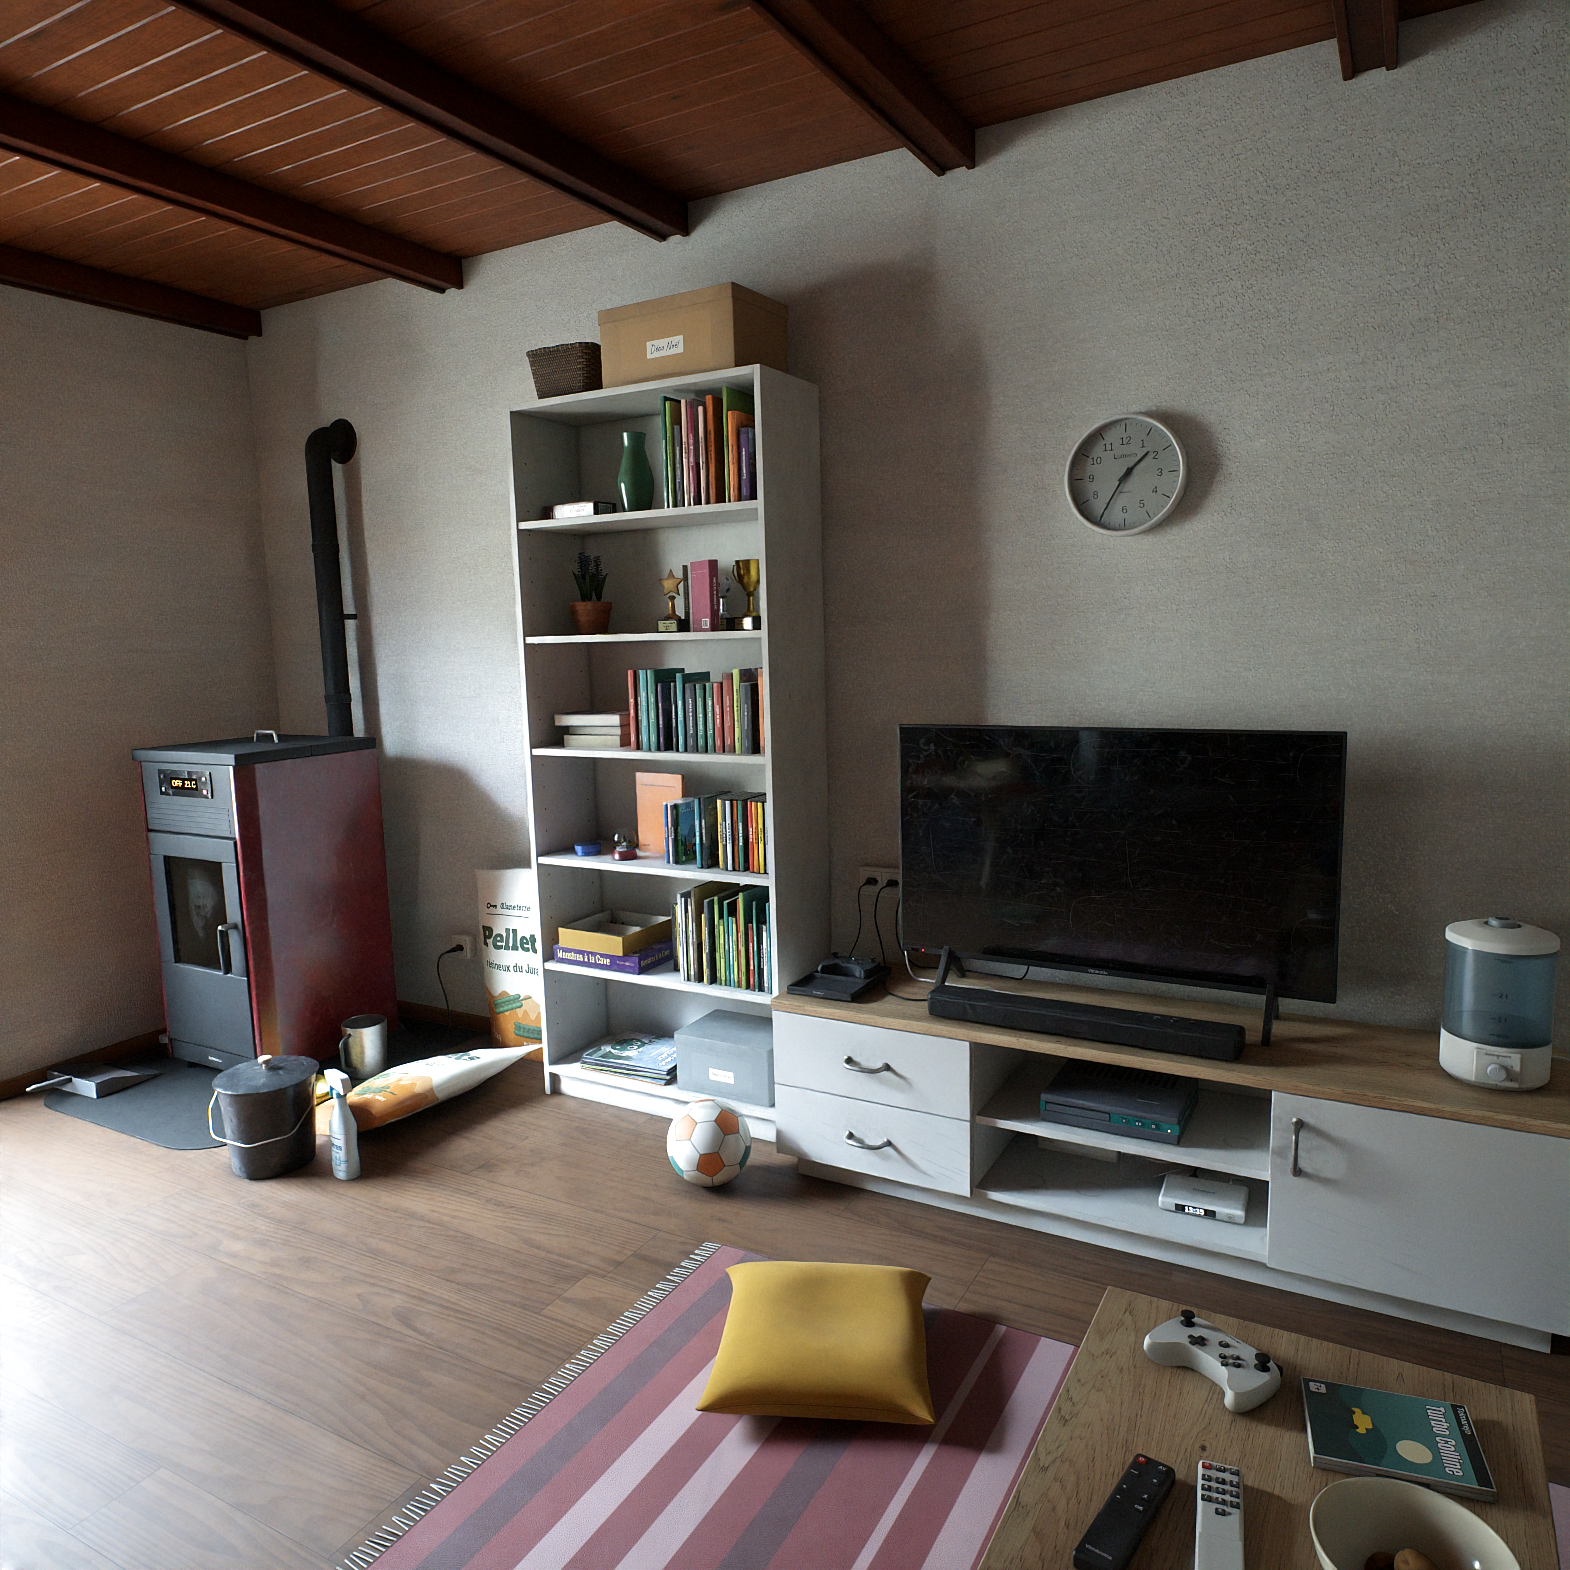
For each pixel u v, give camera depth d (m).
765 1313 2.017
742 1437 1.864
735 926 2.934
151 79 2.290
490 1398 1.986
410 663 3.777
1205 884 2.394
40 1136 3.110
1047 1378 1.988
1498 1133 1.966
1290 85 2.312
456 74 2.306
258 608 4.052
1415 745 2.362
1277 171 2.344
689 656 3.187
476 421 3.495
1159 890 2.443
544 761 3.210
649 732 2.995
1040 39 2.233
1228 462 2.465
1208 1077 2.196
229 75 2.283
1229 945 2.387
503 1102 3.249
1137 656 2.615
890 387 2.821
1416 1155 2.035
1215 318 2.439
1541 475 2.195
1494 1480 1.179
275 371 3.908
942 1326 2.144
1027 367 2.649
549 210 3.057
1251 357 2.415
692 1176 2.652
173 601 3.774
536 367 2.996
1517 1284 1.983
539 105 2.450
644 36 2.179
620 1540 1.659
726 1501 1.728
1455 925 2.114
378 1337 2.169
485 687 3.626
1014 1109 2.509
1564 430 2.167
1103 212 2.521
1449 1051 2.102
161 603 3.739
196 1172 2.871
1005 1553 1.104
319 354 3.791
